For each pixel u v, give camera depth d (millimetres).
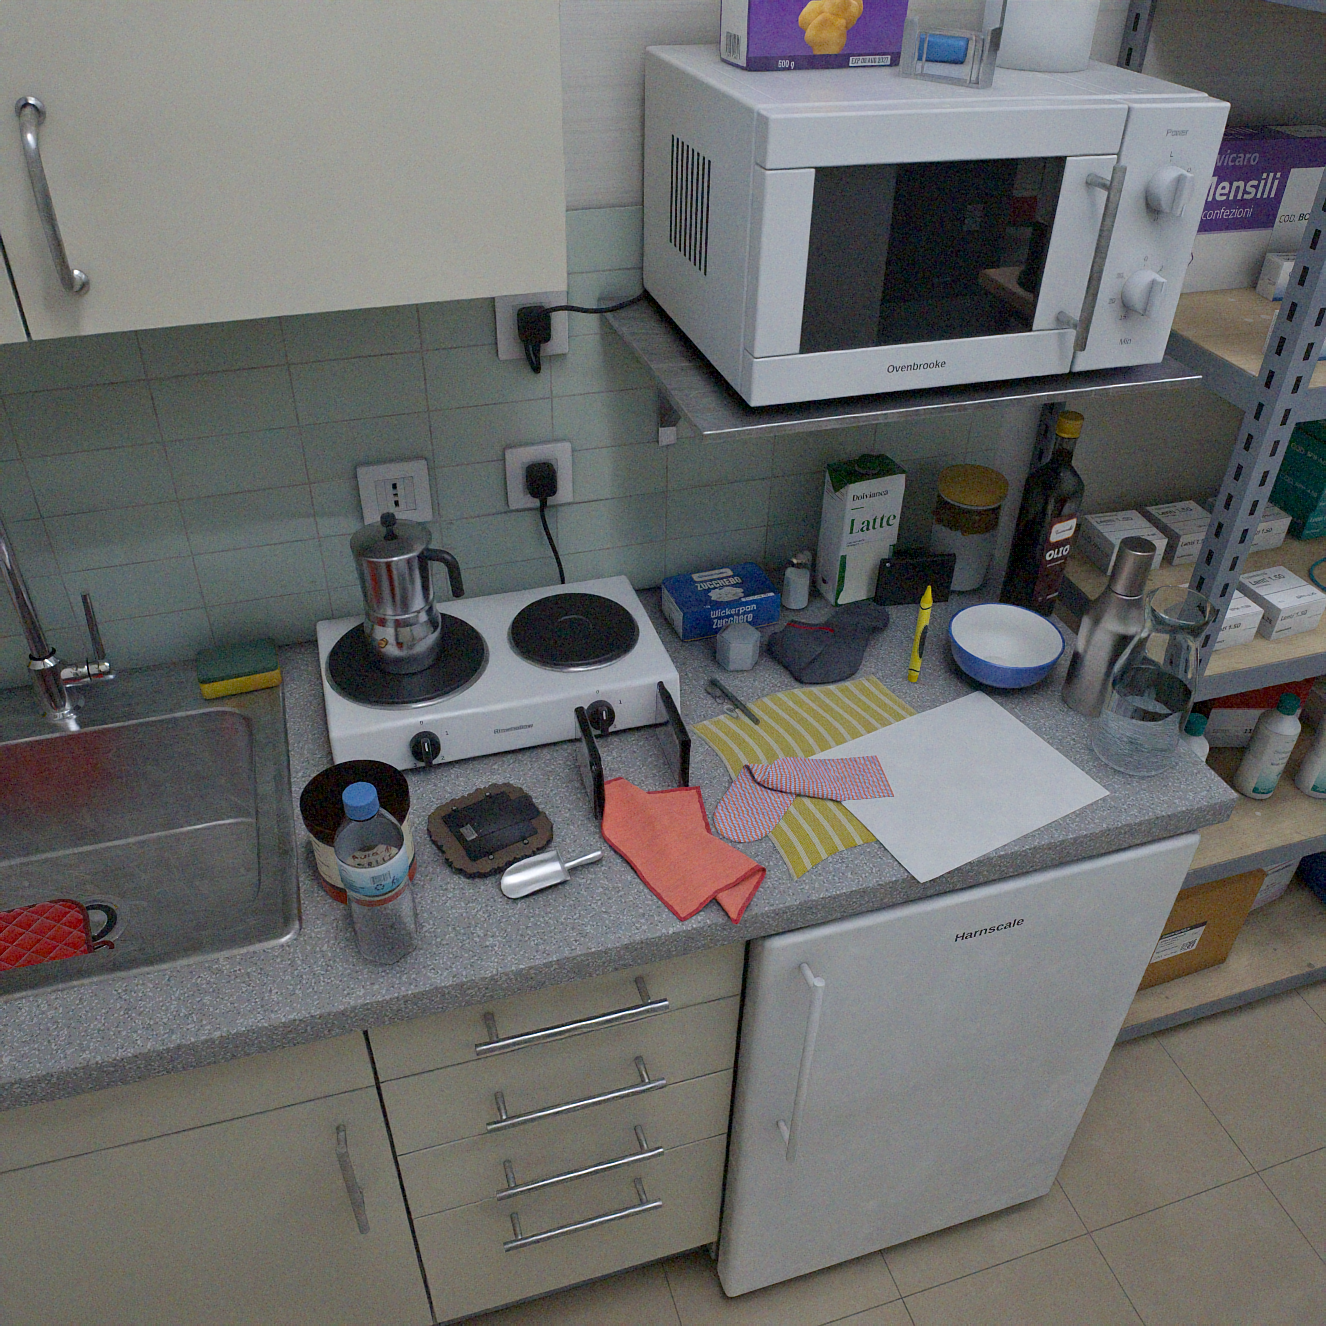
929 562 1550
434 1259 1415
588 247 1304
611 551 1553
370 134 901
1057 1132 1660
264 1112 1152
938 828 1236
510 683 1314
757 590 1520
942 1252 1756
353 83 876
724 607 1492
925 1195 1646
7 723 1340
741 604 1499
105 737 1348
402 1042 1151
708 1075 1358
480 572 1510
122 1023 1014
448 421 1375
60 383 1213
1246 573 1681
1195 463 1801
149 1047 995
